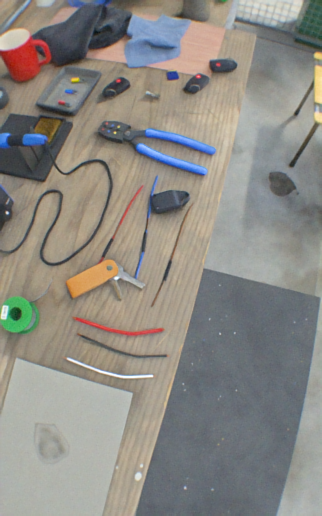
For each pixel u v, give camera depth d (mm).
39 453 417
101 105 607
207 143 581
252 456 1208
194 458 1207
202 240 523
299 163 1630
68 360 465
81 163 559
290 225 1519
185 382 1300
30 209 537
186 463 1200
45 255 513
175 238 524
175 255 515
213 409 1267
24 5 645
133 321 484
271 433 1236
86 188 549
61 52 617
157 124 593
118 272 497
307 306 1397
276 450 1213
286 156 1641
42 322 481
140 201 542
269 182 1588
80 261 510
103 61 650
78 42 616
